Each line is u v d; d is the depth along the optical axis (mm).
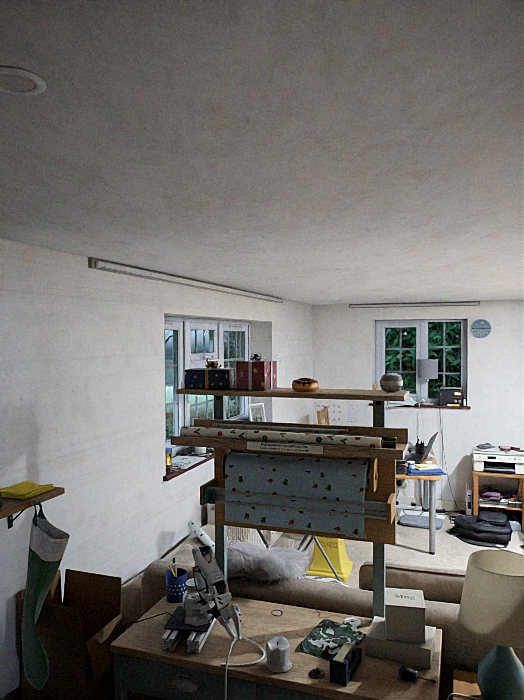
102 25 616
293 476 1905
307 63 703
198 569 1840
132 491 2700
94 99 806
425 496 5554
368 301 5451
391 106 836
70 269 2262
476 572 1655
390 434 1895
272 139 973
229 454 2016
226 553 2141
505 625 1582
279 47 664
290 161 1095
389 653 1714
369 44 658
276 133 944
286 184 1260
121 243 2037
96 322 2426
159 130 928
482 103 827
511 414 5394
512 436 5396
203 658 1731
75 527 2298
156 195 1352
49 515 2151
